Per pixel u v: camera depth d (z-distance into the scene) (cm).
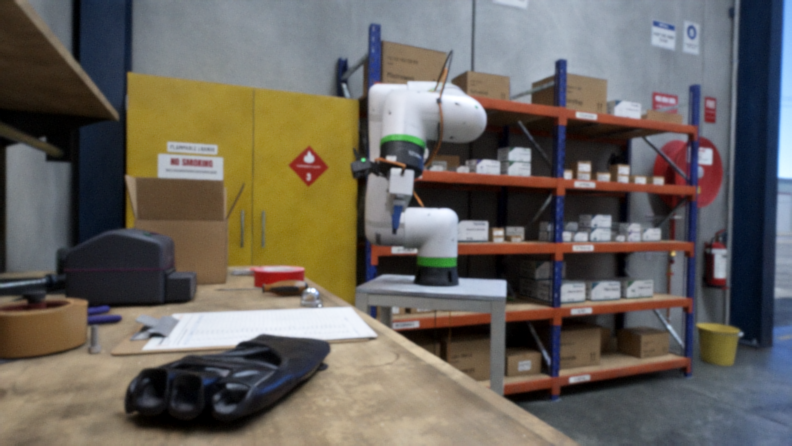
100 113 128.1
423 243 156.1
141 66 246.7
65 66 86.5
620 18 376.1
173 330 67.6
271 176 222.2
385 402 44.2
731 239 432.5
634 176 316.1
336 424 39.4
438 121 104.0
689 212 326.8
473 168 270.1
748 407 277.9
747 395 297.1
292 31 276.4
